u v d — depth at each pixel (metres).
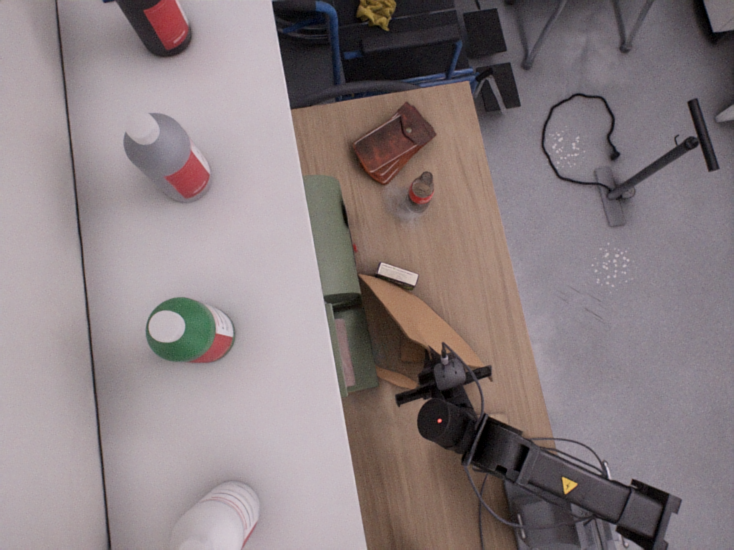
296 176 0.584
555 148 2.200
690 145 1.635
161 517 0.520
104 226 0.569
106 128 0.588
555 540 1.017
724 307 2.100
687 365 2.056
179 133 0.480
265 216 0.575
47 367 0.468
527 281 2.099
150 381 0.542
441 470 1.107
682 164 2.201
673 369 2.052
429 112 1.246
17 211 0.466
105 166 0.581
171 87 0.599
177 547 0.414
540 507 1.029
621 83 2.258
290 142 0.591
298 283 0.563
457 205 1.208
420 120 1.167
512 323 1.164
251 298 0.559
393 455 1.109
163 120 0.476
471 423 0.794
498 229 1.201
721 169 2.201
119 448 0.530
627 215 2.157
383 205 1.204
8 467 0.396
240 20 0.615
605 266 2.117
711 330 2.082
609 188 2.143
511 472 0.759
